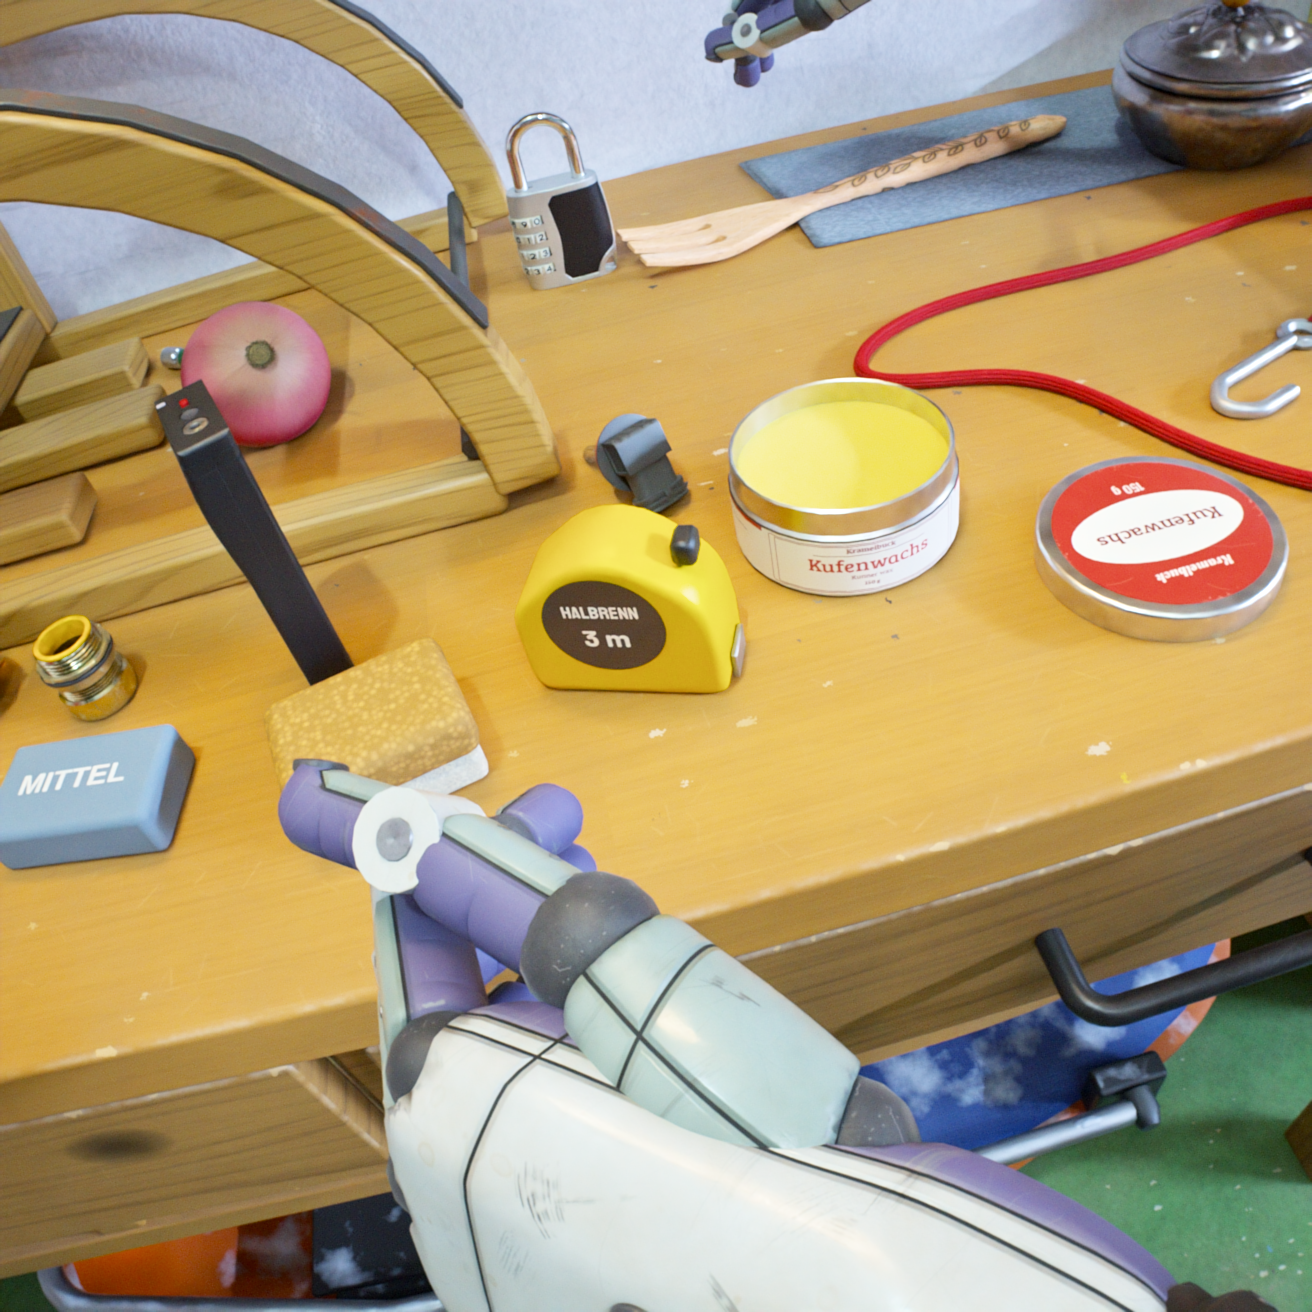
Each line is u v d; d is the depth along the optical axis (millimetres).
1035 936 363
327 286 374
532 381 535
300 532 446
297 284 672
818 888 307
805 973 347
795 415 420
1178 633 336
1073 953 355
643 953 142
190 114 646
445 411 531
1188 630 335
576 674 369
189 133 336
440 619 418
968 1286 106
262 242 358
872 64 701
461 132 623
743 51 493
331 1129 369
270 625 437
